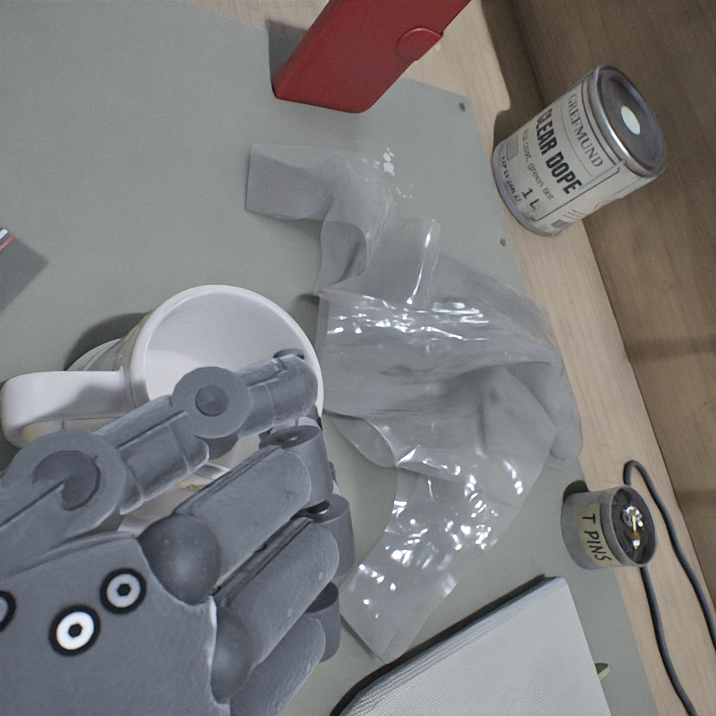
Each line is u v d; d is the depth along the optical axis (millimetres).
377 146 497
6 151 317
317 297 410
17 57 337
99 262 328
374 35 409
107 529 137
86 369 280
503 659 385
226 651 129
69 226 324
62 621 108
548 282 596
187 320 277
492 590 424
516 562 446
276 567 150
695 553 603
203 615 125
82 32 366
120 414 225
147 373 317
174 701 119
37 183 322
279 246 404
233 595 140
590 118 515
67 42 358
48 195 323
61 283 313
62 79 349
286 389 155
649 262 621
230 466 324
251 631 137
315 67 423
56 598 111
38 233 314
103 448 132
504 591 430
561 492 502
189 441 141
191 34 416
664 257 609
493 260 545
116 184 348
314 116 463
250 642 134
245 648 132
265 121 432
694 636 558
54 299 308
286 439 163
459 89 607
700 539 598
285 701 154
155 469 137
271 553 155
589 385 583
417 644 374
